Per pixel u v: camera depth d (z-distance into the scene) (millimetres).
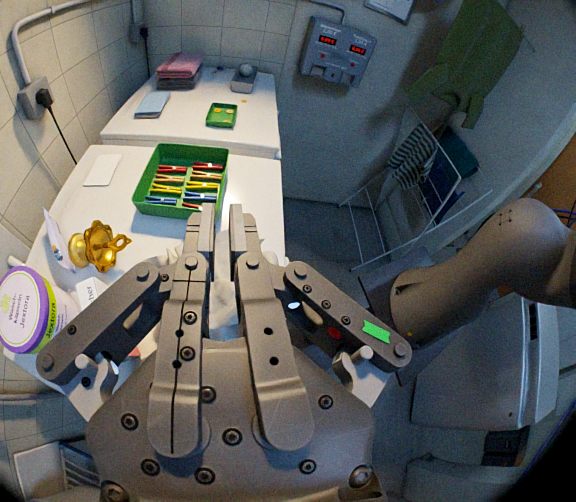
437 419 598
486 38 392
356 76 864
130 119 597
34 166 377
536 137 424
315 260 1505
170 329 51
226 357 52
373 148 1340
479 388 479
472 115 703
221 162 521
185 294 67
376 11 663
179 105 671
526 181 1088
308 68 861
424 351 398
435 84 644
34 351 150
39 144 382
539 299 137
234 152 618
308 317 84
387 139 1266
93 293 232
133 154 508
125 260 350
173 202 425
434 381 816
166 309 56
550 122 323
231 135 602
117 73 679
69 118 484
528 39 288
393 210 1638
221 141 587
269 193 495
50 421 243
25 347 137
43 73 322
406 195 1488
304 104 1127
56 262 310
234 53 899
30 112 306
